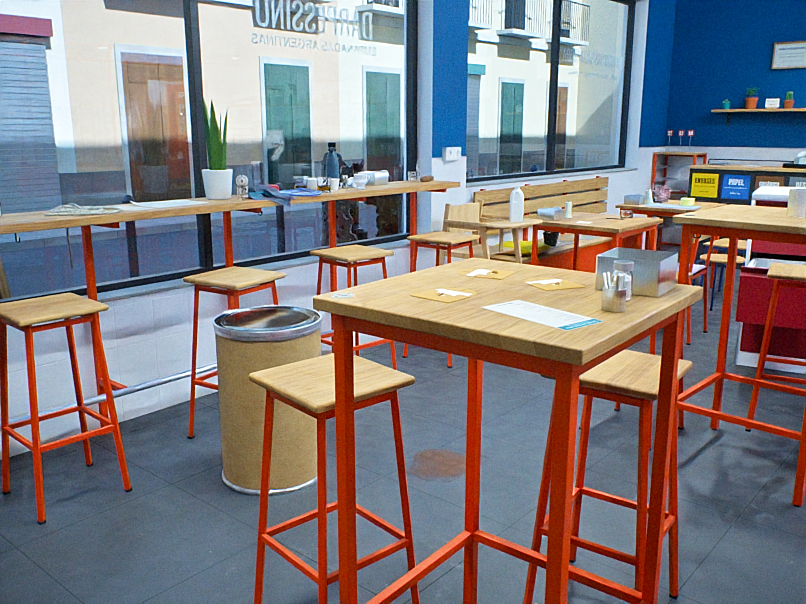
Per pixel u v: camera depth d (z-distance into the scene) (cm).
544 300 149.6
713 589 229.7
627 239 671.9
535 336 124.1
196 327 329.2
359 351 471.5
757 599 224.8
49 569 239.9
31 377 259.9
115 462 316.2
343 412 157.7
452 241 425.6
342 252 387.1
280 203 366.7
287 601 223.8
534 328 129.0
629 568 240.5
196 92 379.1
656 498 171.7
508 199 581.4
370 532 261.8
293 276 430.2
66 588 230.1
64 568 240.5
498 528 264.4
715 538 258.0
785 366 432.5
